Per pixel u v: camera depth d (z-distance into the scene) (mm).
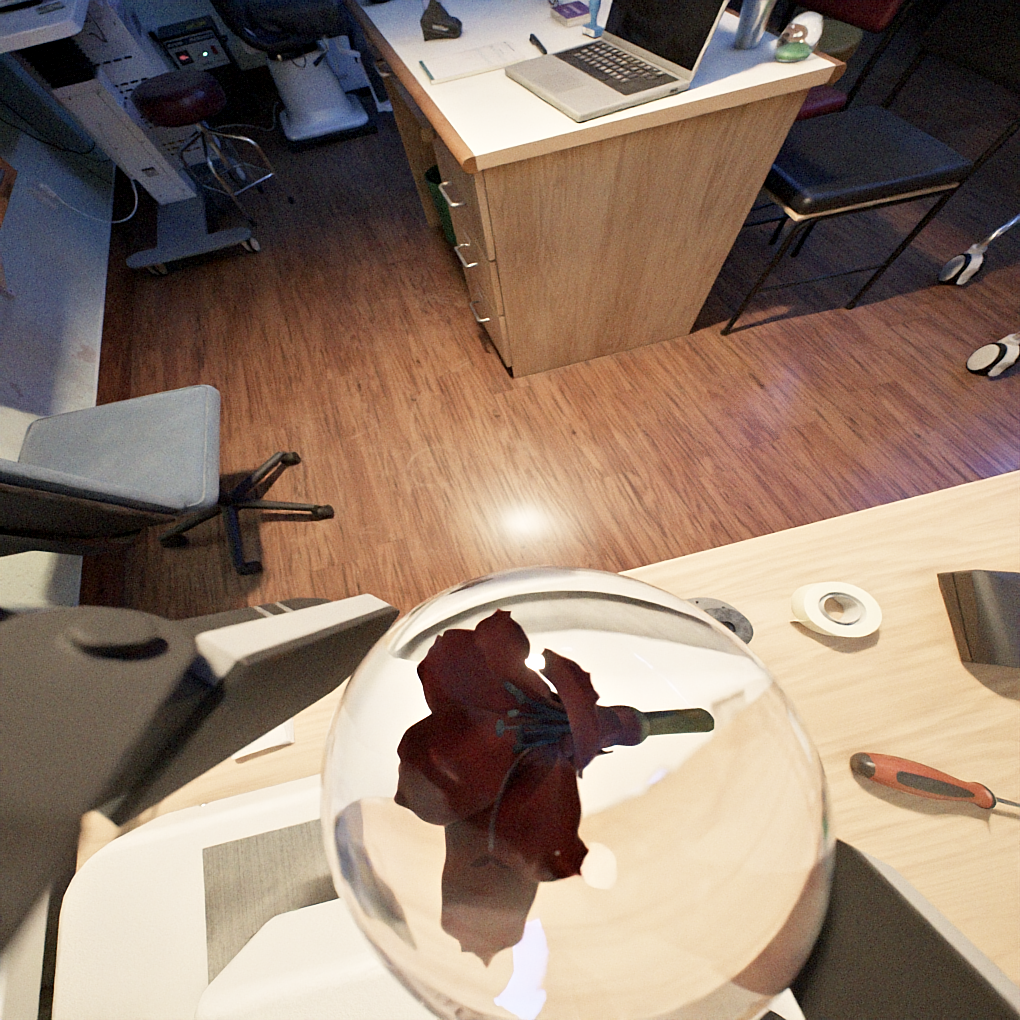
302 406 1466
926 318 1343
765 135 816
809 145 1020
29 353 1276
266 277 1821
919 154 960
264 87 2685
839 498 1114
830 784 280
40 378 1275
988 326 1304
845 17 1028
